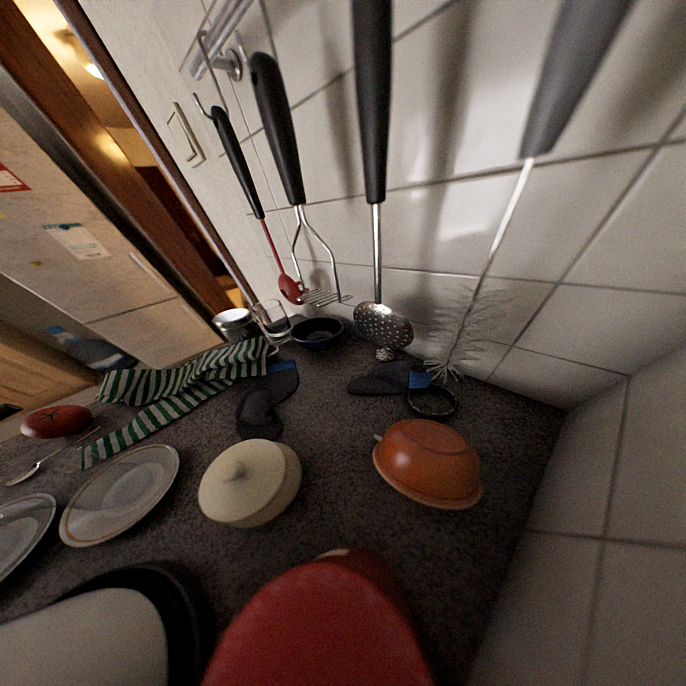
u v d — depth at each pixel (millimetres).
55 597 180
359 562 130
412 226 226
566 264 169
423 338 335
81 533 207
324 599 95
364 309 282
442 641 139
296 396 339
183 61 267
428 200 199
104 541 209
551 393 257
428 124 164
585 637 89
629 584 88
